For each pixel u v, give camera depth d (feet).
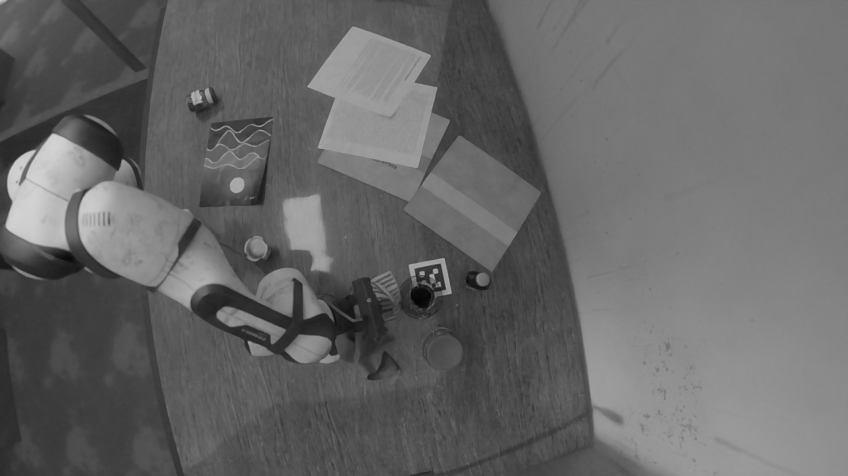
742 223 1.312
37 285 14.072
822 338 0.913
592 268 2.873
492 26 3.860
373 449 2.801
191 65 3.219
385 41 3.381
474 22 3.500
